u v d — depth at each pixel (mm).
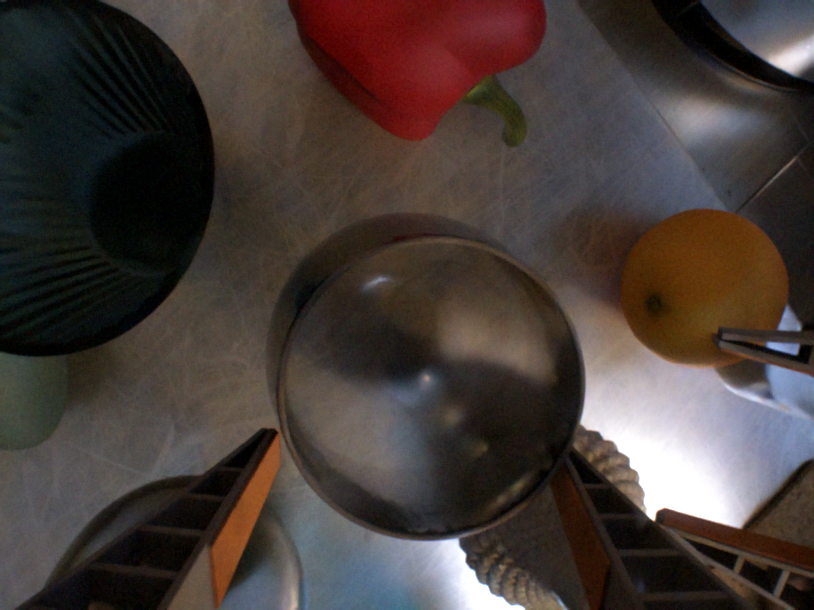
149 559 113
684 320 213
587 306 269
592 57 261
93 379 243
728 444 284
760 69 408
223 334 249
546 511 213
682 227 223
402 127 222
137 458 248
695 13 399
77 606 96
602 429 274
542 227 264
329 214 251
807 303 440
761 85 412
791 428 289
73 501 246
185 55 239
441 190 257
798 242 435
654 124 267
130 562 110
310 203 250
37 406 203
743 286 206
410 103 200
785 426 288
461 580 271
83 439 244
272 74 244
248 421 253
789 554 165
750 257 209
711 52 403
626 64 407
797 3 303
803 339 155
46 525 245
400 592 268
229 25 240
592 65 261
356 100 219
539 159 261
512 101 228
